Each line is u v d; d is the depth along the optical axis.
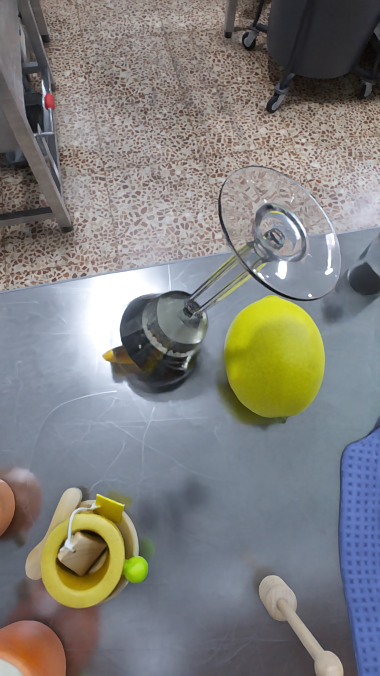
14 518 0.267
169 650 0.244
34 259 1.307
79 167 1.457
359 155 1.543
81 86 1.615
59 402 0.298
